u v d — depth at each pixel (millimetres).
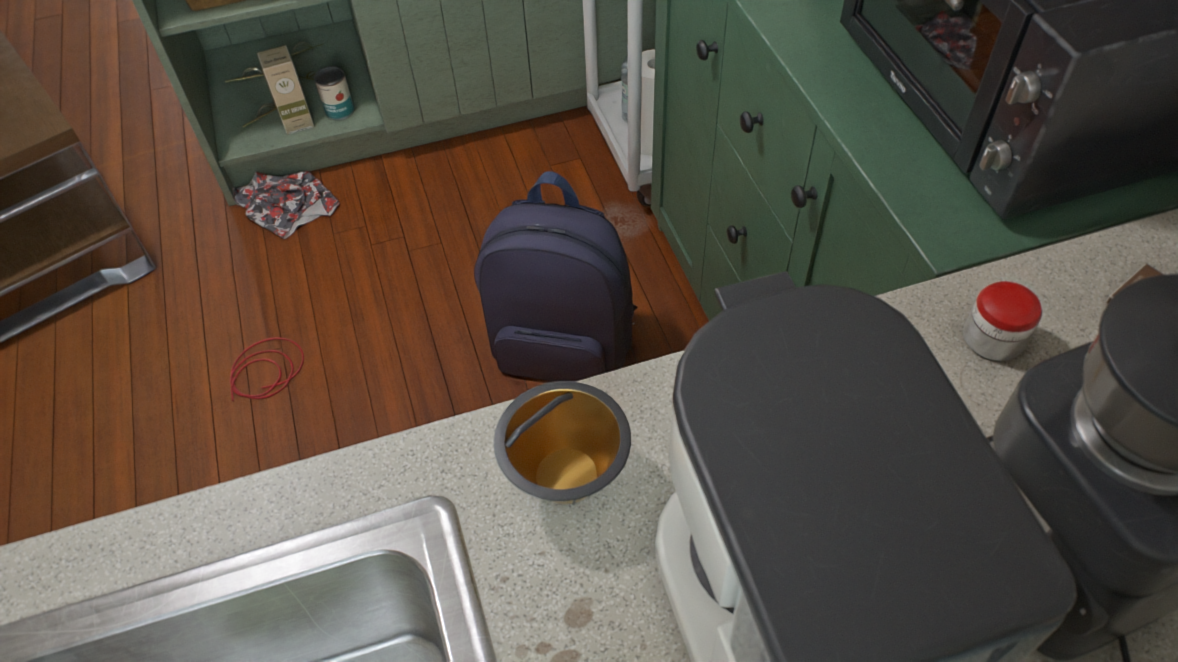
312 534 864
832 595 527
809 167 1374
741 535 550
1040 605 520
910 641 510
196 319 2207
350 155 2500
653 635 802
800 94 1311
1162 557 616
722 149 1698
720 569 585
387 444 924
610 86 2439
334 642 950
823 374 616
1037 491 699
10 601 839
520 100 2463
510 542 858
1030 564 534
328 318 2197
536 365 2014
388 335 2161
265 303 2230
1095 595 680
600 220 1836
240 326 2191
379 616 940
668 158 2055
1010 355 951
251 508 887
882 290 1278
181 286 2270
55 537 875
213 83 2529
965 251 1117
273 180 2432
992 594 524
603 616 814
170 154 2556
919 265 1129
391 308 2208
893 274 1237
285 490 897
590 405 874
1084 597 686
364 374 2098
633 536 858
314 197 2419
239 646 899
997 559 536
